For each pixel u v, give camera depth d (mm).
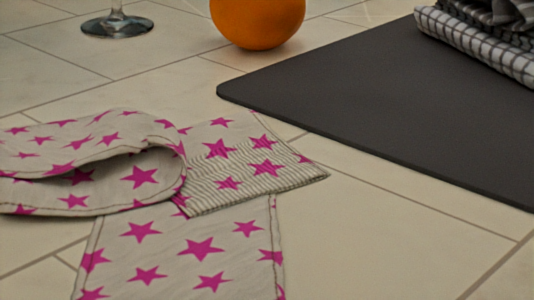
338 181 404
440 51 592
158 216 364
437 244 350
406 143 440
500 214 375
